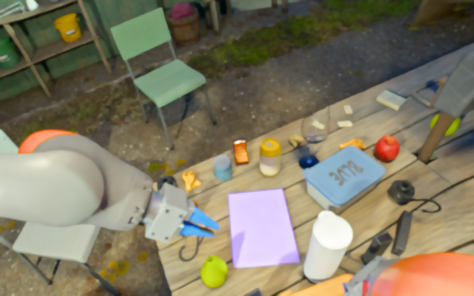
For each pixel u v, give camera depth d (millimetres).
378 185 825
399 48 2675
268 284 687
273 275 700
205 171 968
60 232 1266
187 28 3191
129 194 407
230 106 2436
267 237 759
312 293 595
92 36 2889
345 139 969
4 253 1752
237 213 823
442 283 216
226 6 3670
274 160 842
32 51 2951
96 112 2694
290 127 1051
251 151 999
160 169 2050
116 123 2521
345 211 787
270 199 839
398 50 2653
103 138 2402
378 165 777
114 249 1664
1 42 2747
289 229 765
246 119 2284
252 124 2231
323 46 2881
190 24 3168
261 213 811
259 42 3118
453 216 720
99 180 360
